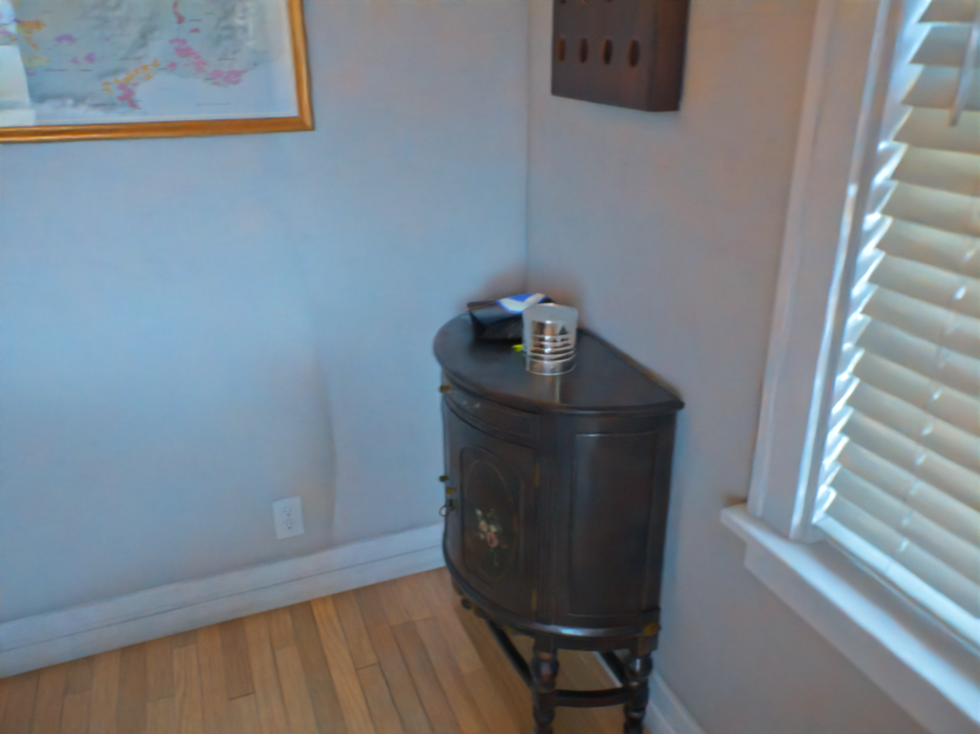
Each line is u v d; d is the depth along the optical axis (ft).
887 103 3.206
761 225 3.965
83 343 5.648
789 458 3.941
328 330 6.286
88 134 5.130
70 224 5.355
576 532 4.901
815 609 3.927
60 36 4.924
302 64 5.450
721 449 4.543
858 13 3.194
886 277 3.403
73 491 5.991
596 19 4.684
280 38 5.375
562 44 5.164
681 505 5.020
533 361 4.953
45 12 4.856
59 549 6.108
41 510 5.953
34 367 5.586
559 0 5.062
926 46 3.101
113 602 6.372
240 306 5.964
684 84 4.375
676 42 4.242
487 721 5.789
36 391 5.646
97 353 5.706
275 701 5.972
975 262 3.030
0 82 4.895
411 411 6.821
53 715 5.879
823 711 4.077
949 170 3.086
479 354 5.280
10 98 4.941
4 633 6.131
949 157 3.110
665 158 4.637
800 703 4.235
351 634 6.614
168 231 5.594
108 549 6.251
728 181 4.149
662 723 5.510
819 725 4.122
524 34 6.040
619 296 5.353
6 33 4.822
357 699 5.982
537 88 6.042
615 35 4.520
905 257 3.274
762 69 3.807
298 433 6.502
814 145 3.492
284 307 6.090
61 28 4.912
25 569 6.066
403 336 6.546
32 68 4.929
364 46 5.646
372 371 6.553
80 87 5.054
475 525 5.303
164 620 6.560
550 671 5.325
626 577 5.035
